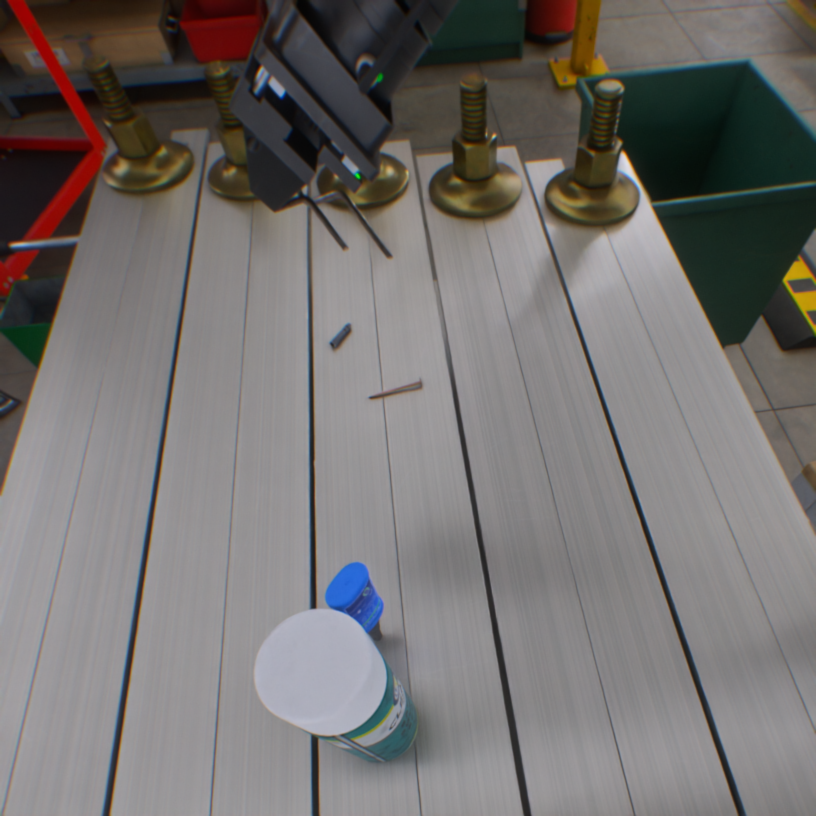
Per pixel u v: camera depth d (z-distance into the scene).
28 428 0.565
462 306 0.639
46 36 1.951
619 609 0.462
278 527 0.505
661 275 0.659
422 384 0.584
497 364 0.595
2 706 0.433
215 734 0.421
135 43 2.001
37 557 0.495
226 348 0.614
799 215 1.081
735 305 1.273
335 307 0.642
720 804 0.392
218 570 0.485
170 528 0.506
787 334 1.461
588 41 2.063
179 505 0.518
